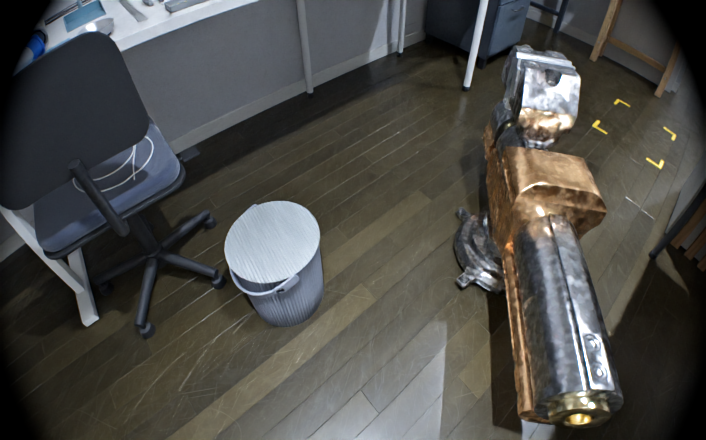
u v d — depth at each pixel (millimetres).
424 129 1660
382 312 1073
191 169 1516
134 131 650
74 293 1125
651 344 968
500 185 1018
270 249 889
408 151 1558
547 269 708
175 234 1156
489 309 1071
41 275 1173
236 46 1496
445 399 911
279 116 1754
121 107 606
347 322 1055
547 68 908
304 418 889
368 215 1324
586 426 584
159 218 1337
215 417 889
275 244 899
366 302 1095
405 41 2211
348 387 937
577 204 761
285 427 875
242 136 1656
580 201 757
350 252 1217
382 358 985
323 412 898
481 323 1043
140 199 784
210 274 1086
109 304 1100
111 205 742
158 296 1119
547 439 833
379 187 1418
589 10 2250
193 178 1478
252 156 1559
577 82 881
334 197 1387
